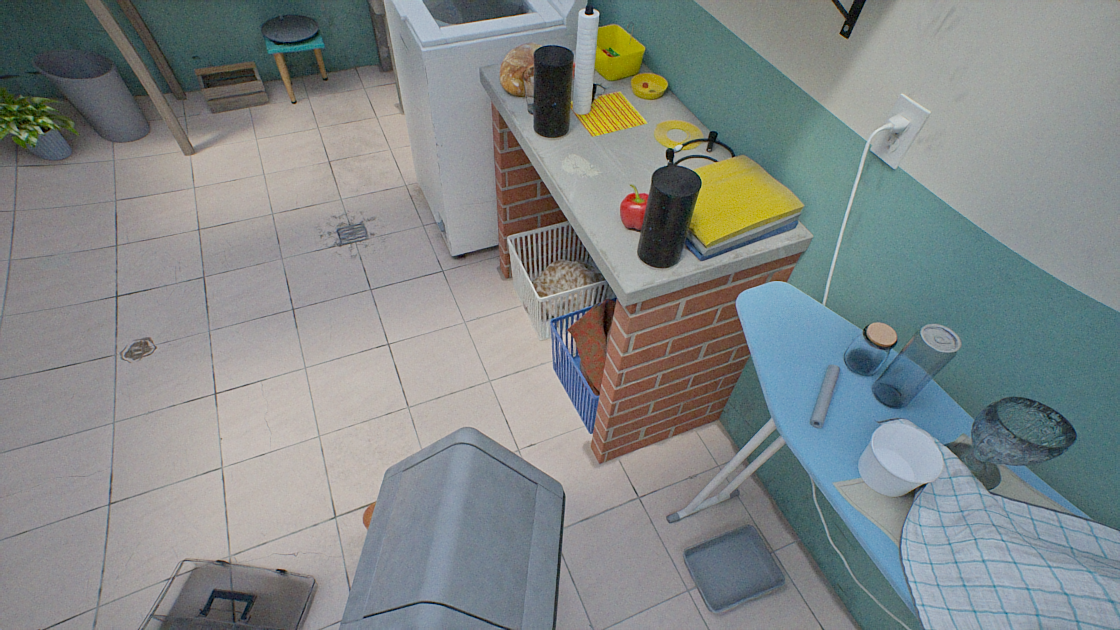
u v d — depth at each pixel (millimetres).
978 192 1033
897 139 1131
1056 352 1005
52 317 2265
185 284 2388
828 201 1337
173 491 1865
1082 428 1014
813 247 1419
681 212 1193
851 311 1366
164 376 2121
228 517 1819
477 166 2190
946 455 1026
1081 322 966
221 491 1868
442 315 2333
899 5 1078
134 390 2083
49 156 2780
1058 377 1014
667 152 1558
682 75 1709
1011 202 995
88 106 2778
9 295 2321
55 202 2641
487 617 941
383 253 2533
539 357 2222
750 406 1870
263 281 2412
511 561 1022
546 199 2225
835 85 1234
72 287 2357
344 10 3207
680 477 1942
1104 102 890
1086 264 941
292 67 3313
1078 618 856
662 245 1261
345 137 3030
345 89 3301
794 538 1832
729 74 1523
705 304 1460
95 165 2807
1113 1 876
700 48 1601
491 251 2564
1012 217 1000
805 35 1270
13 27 2897
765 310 1241
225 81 3191
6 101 2691
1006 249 1020
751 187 1392
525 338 2276
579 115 1682
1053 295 984
